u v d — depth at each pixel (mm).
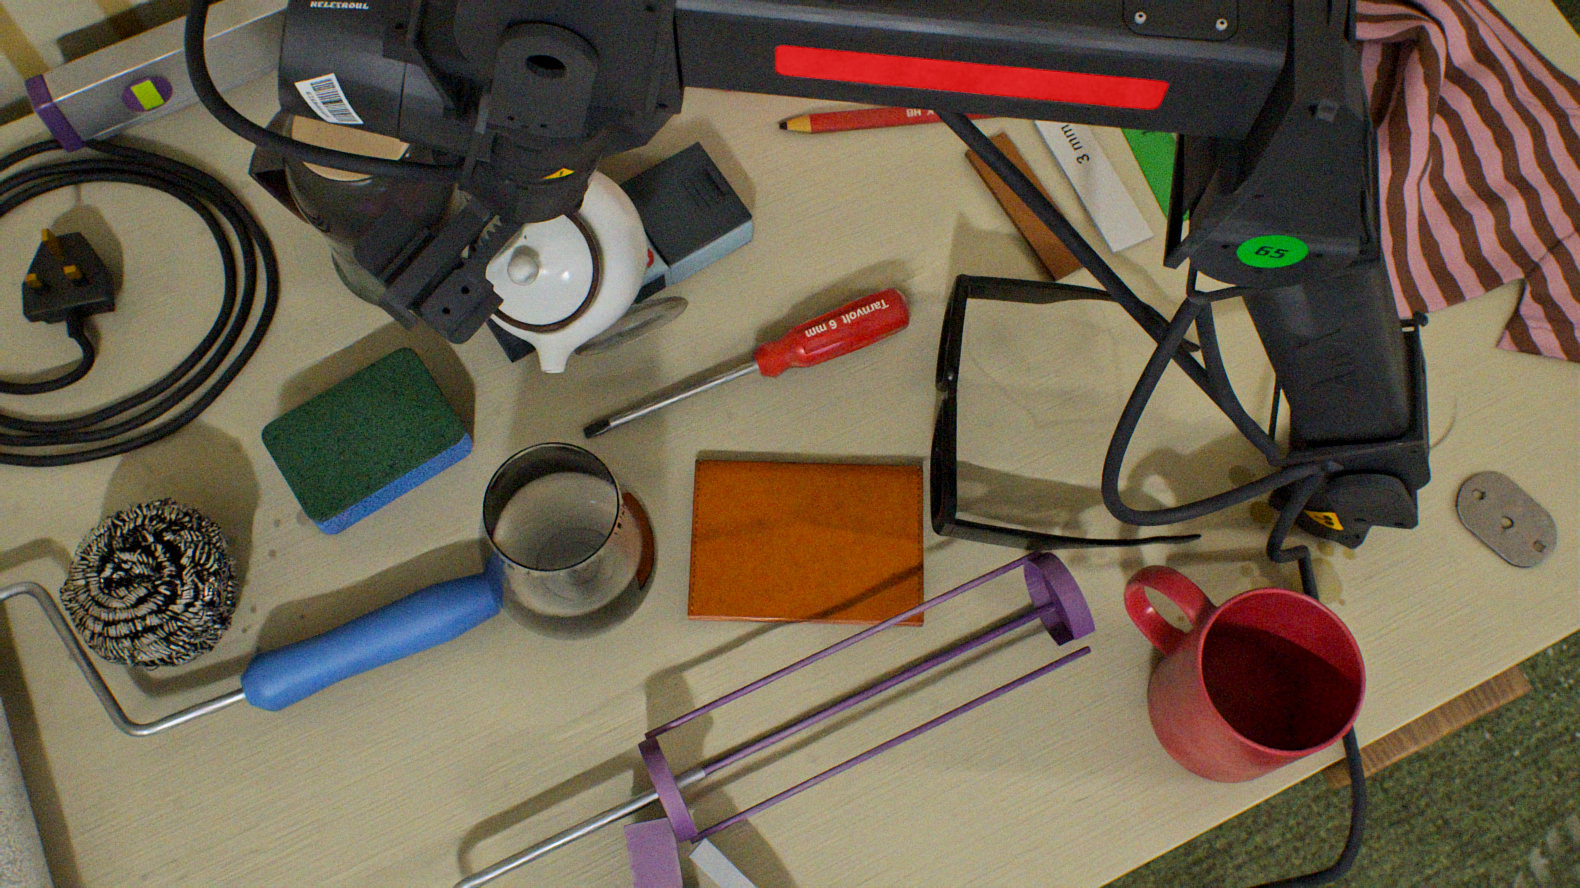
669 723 759
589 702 795
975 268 889
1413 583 826
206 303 872
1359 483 719
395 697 795
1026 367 867
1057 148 915
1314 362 628
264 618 808
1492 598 824
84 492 831
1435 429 858
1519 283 892
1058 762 789
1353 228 495
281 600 812
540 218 621
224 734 786
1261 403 862
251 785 777
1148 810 781
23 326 865
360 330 868
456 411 852
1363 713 801
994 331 875
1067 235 588
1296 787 1577
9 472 834
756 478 832
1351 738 788
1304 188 475
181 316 869
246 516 828
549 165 546
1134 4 448
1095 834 777
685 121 921
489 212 622
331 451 808
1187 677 723
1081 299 855
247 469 837
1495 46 937
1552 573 830
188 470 836
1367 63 926
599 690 798
